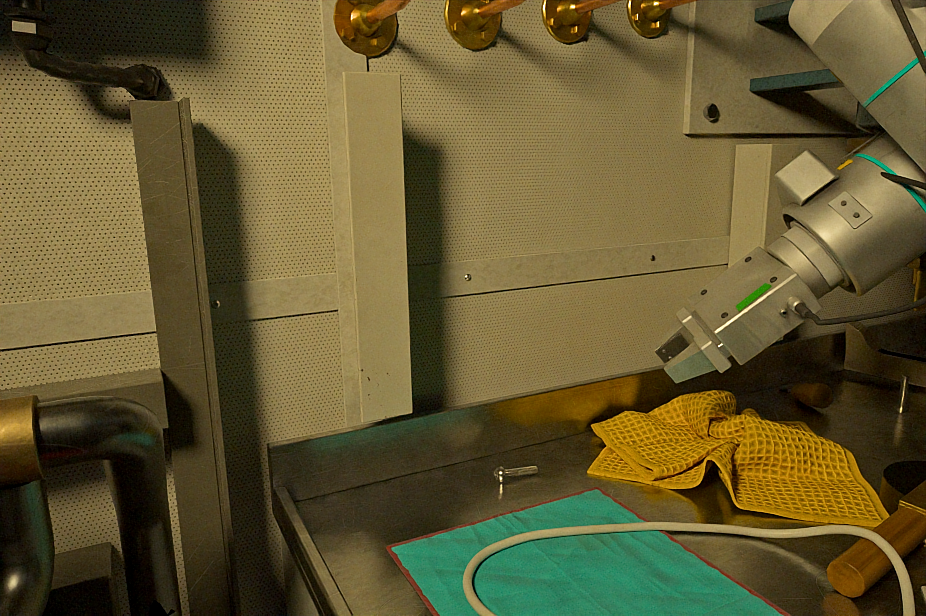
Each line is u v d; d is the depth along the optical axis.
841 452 0.672
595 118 0.747
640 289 0.823
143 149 0.530
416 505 0.627
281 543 0.635
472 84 0.673
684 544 0.557
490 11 0.619
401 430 0.673
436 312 0.702
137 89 0.522
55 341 0.546
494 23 0.667
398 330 0.605
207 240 0.588
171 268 0.555
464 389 0.735
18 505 0.337
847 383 0.934
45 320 0.540
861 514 0.594
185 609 0.639
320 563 0.505
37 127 0.517
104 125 0.537
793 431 0.677
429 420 0.685
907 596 0.464
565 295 0.773
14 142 0.512
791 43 0.848
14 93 0.507
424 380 0.710
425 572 0.524
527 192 0.725
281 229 0.615
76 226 0.541
